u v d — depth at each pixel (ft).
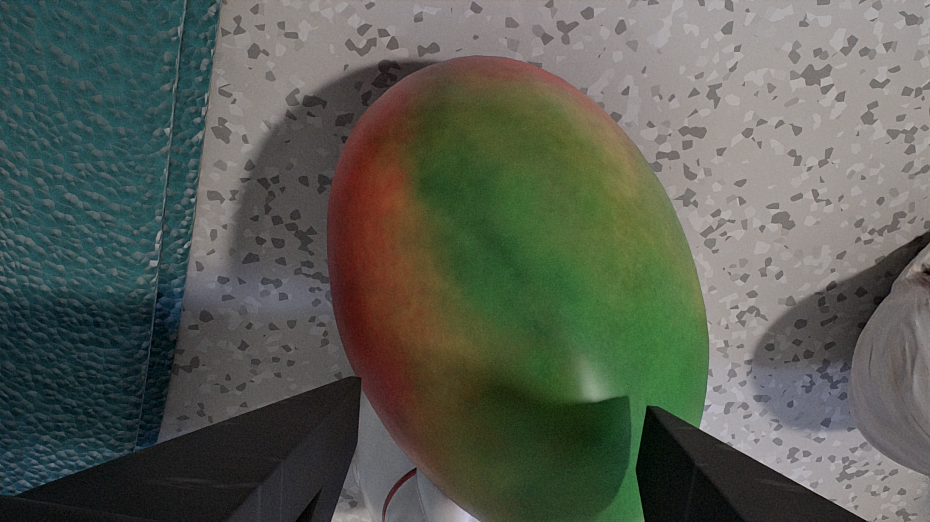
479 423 0.485
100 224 0.627
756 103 0.700
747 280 0.777
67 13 0.558
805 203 0.745
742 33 0.672
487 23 0.656
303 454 0.370
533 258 0.481
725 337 0.805
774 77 0.690
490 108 0.524
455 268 0.490
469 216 0.495
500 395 0.477
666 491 0.416
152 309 0.664
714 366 0.820
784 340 0.811
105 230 0.630
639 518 0.505
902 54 0.688
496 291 0.479
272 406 0.398
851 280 0.785
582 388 0.466
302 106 0.676
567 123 0.527
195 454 0.338
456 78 0.545
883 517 0.928
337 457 0.427
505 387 0.475
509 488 0.493
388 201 0.521
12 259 0.637
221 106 0.672
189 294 0.747
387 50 0.660
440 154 0.515
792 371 0.828
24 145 0.597
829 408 0.853
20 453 0.718
